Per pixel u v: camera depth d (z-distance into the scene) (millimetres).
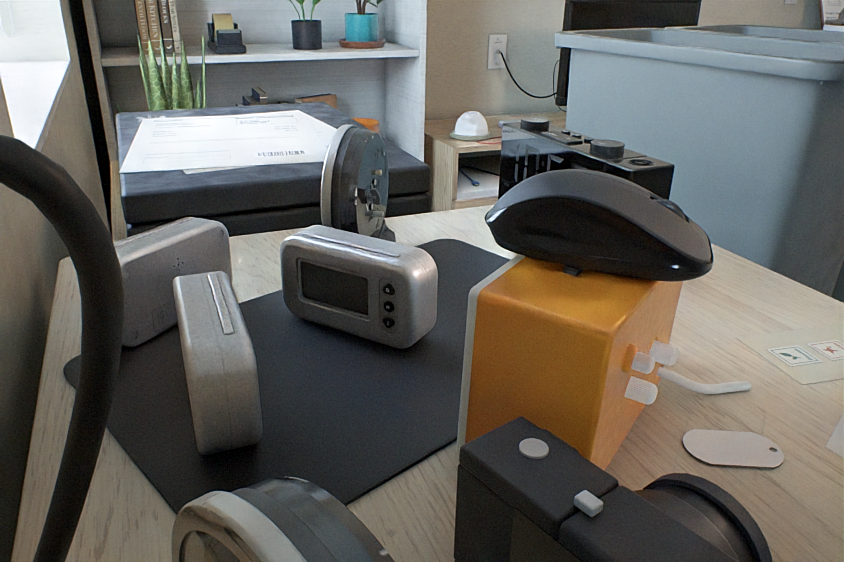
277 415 375
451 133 2124
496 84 2440
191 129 863
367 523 306
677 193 1053
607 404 299
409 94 2074
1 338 421
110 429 362
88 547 291
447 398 393
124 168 690
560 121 2382
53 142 856
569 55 2276
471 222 680
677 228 312
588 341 279
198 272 476
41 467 338
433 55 2308
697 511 233
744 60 900
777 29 1387
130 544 293
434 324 450
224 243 496
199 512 166
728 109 951
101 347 127
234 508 160
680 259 302
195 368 313
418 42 1955
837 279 1165
